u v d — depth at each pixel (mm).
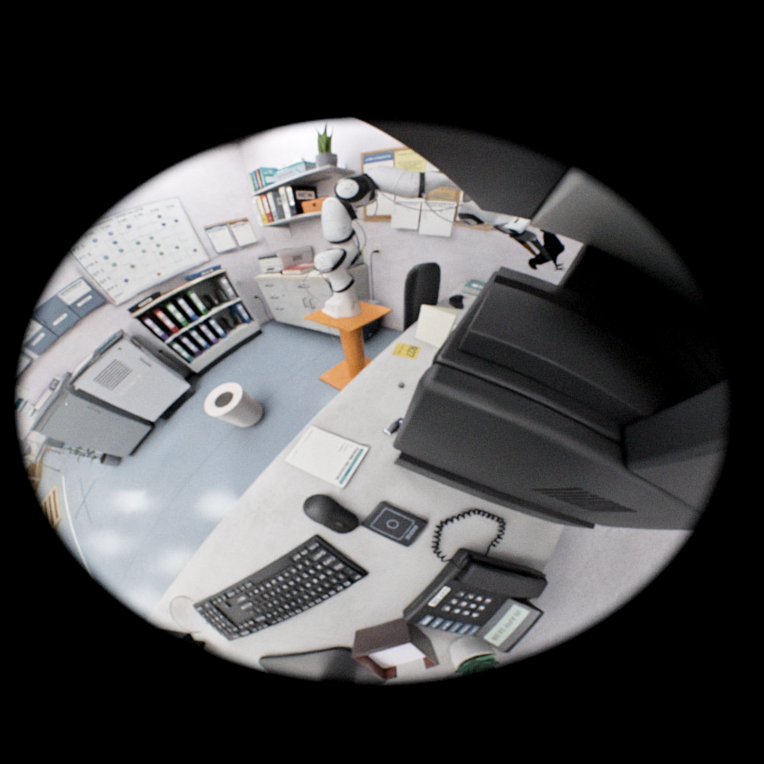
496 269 845
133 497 740
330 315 852
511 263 754
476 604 137
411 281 497
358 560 234
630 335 122
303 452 356
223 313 1510
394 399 438
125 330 762
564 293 175
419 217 708
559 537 239
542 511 193
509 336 82
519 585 132
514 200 78
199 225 659
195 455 1031
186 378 1510
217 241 894
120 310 640
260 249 1296
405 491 315
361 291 1427
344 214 371
